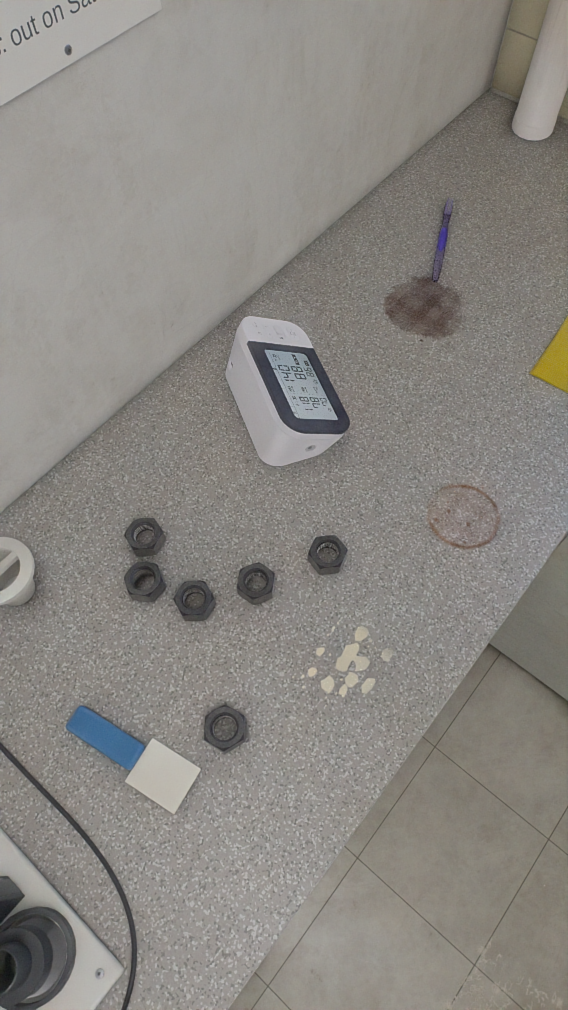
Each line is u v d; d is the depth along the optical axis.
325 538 0.750
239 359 0.830
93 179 0.622
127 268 0.728
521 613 1.269
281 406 0.761
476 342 0.908
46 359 0.712
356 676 0.700
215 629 0.726
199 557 0.766
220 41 0.645
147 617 0.734
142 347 0.831
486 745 1.516
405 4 0.844
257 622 0.729
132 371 0.844
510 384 0.875
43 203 0.595
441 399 0.865
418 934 1.350
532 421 0.847
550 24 0.963
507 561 0.759
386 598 0.740
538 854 1.413
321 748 0.668
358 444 0.835
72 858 0.625
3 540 0.709
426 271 0.972
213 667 0.707
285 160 0.837
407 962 1.328
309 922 1.362
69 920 0.592
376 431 0.843
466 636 0.719
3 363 0.667
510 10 1.071
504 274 0.967
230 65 0.673
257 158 0.792
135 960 0.584
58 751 0.670
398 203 1.041
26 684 0.702
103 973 0.573
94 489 0.810
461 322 0.925
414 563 0.759
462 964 1.325
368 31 0.817
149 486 0.811
